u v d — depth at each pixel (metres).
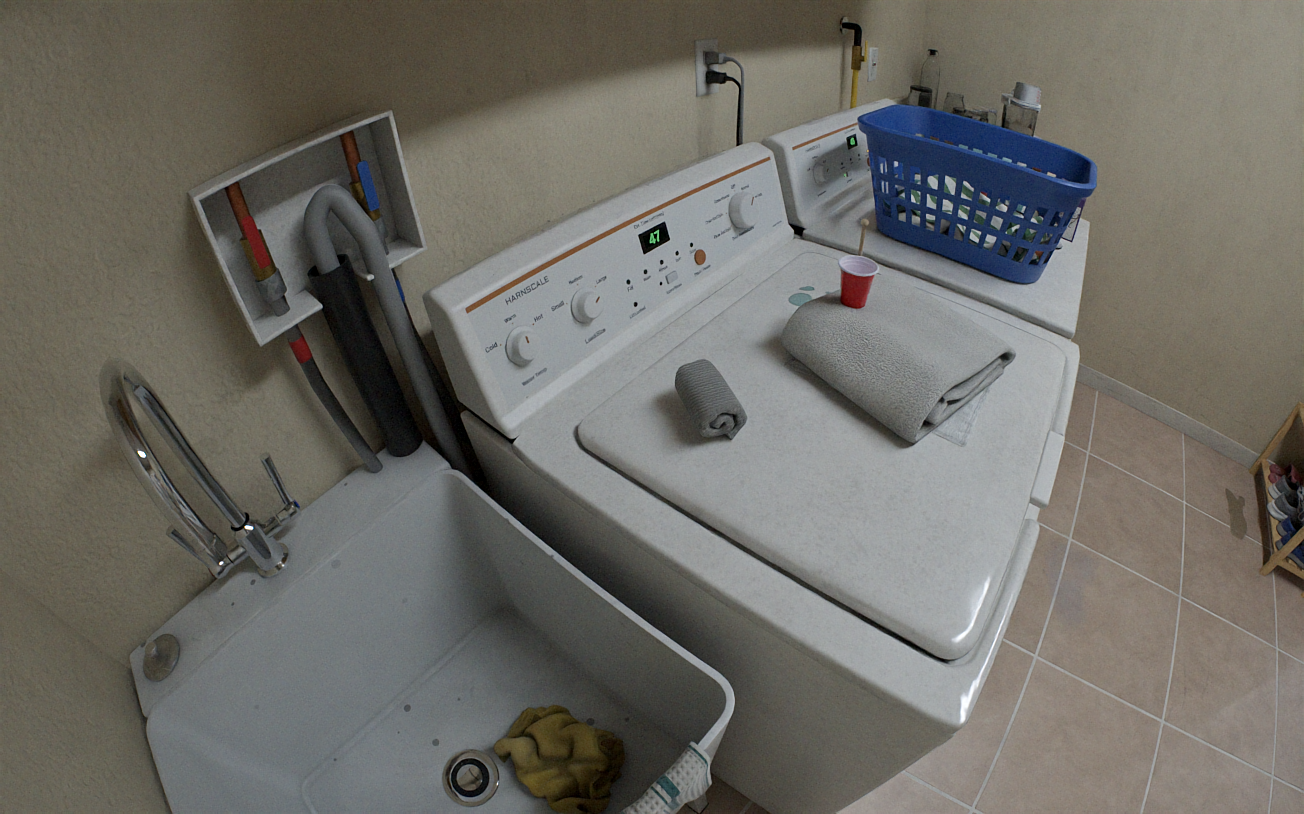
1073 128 1.556
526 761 0.644
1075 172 0.863
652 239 0.760
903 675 0.415
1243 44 0.949
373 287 0.570
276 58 0.403
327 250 0.514
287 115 0.445
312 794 0.600
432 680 0.766
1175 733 0.971
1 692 0.216
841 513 0.528
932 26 1.677
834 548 0.499
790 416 0.632
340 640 0.621
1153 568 1.366
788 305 0.807
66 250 0.303
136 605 0.461
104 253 0.339
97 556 0.406
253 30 0.368
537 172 0.762
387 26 0.482
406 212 0.574
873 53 1.440
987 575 0.462
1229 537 1.389
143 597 0.468
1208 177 1.279
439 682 0.764
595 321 0.715
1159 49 1.170
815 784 0.680
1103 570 1.396
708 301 0.854
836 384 0.638
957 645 0.417
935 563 0.476
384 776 0.640
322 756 0.633
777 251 0.977
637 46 0.788
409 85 0.544
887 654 0.432
